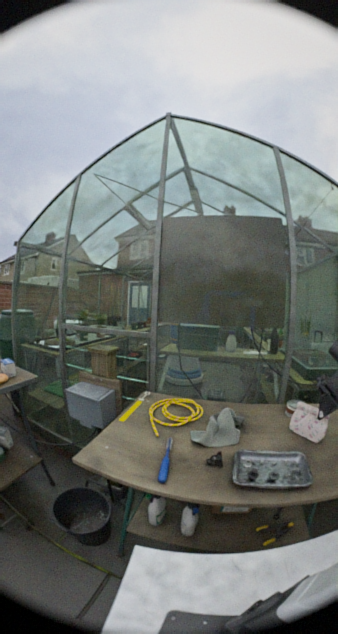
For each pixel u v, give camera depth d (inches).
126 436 19.58
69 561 11.11
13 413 54.16
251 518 18.05
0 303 95.01
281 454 14.77
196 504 15.54
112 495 29.58
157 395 31.63
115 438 18.91
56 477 32.51
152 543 19.47
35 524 16.57
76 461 14.07
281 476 12.20
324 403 16.10
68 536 16.92
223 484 12.55
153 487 12.29
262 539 13.35
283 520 15.91
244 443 18.42
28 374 29.25
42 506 22.08
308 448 15.29
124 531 18.48
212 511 20.29
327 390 15.62
